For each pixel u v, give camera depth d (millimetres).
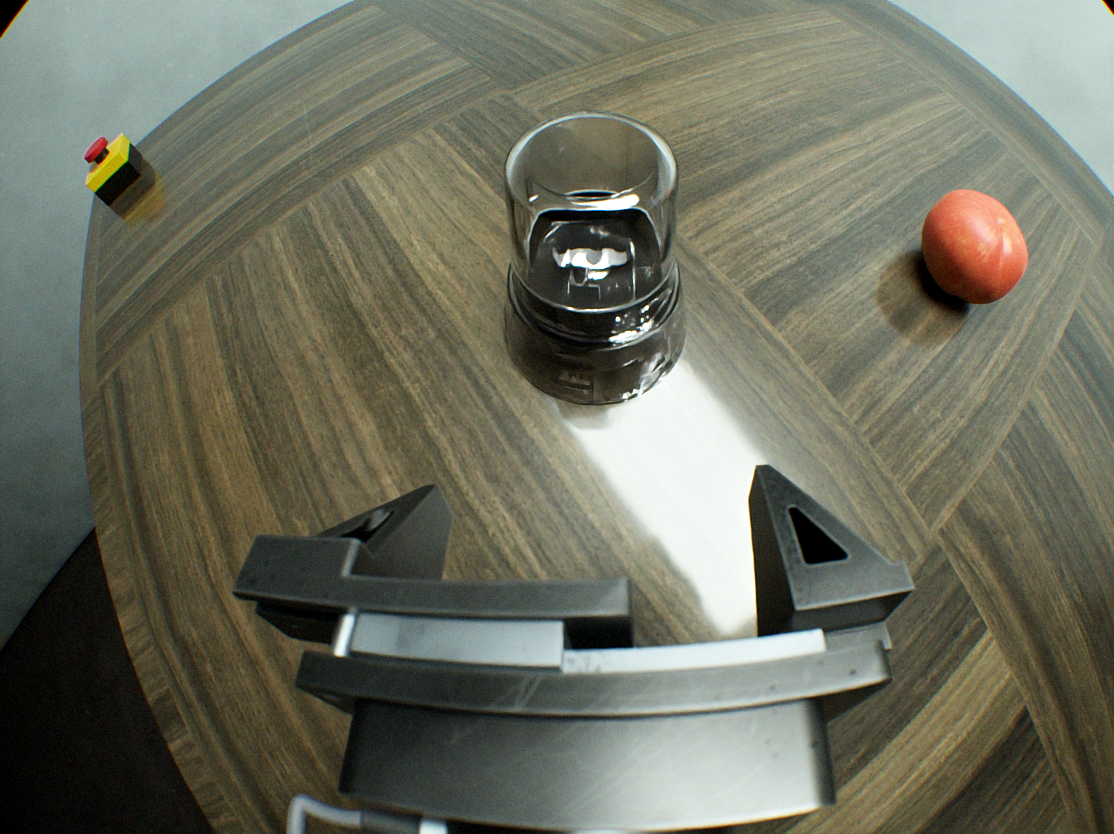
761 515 121
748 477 248
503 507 252
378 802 56
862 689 59
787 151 322
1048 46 288
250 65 461
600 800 55
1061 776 153
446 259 304
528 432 264
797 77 358
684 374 268
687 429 258
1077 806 136
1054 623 196
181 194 374
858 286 280
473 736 64
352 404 277
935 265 254
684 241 296
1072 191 312
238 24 530
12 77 253
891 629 214
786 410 257
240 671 229
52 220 519
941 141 329
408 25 434
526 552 244
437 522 134
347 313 298
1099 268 278
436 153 341
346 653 79
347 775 60
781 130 330
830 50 379
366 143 355
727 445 254
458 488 257
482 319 287
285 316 302
